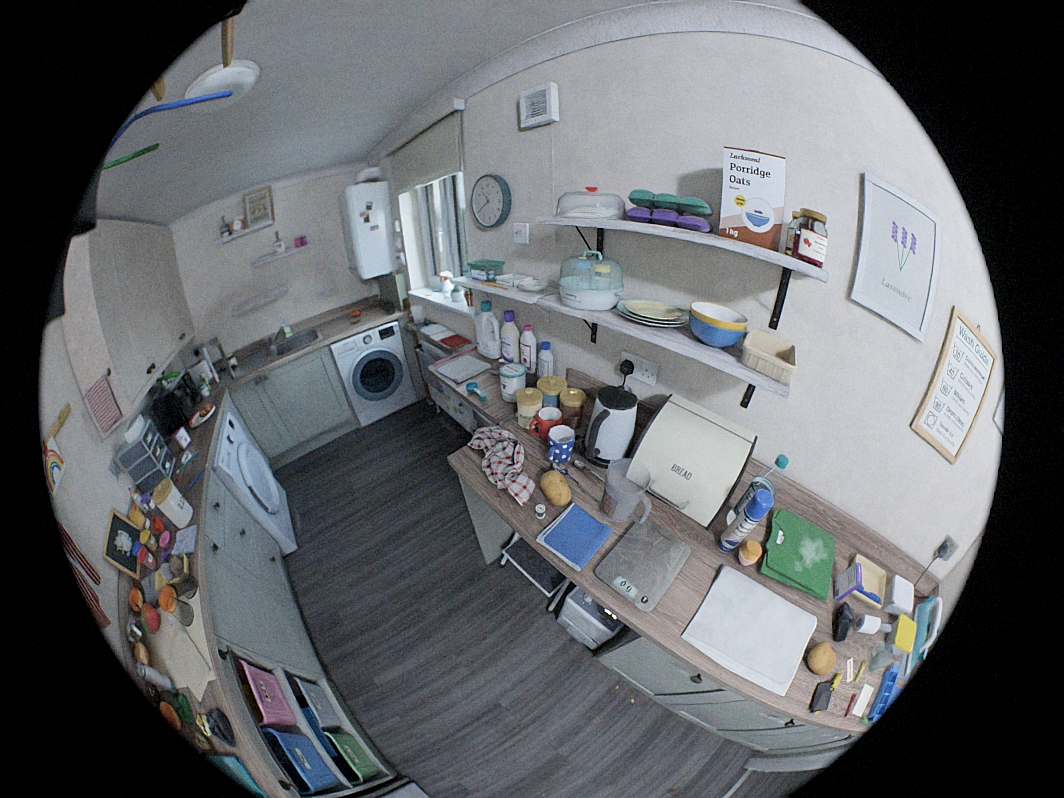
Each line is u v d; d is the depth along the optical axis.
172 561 0.362
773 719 0.212
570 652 1.032
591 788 0.384
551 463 0.903
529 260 1.132
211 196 0.946
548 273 1.090
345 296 2.379
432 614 1.200
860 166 0.176
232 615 0.477
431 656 1.007
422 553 1.503
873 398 0.371
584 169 0.760
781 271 0.491
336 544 1.491
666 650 0.431
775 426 0.646
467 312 1.606
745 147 0.395
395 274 2.154
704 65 0.306
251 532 1.006
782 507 0.650
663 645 0.432
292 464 2.041
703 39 0.238
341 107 0.756
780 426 0.633
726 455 0.647
